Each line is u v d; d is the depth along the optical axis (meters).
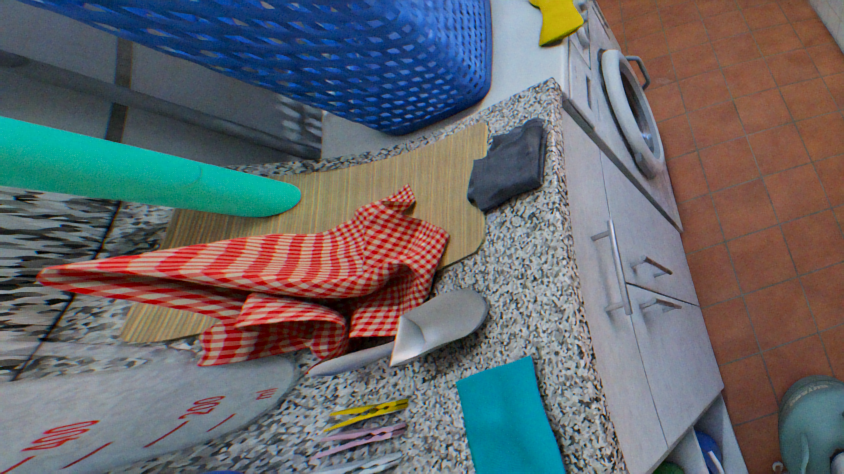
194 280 0.274
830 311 1.221
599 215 0.526
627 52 1.554
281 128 0.468
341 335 0.315
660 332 0.649
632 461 0.363
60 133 0.308
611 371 0.404
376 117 0.459
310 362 0.318
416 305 0.324
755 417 1.133
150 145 0.399
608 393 0.376
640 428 0.420
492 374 0.311
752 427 1.125
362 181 0.375
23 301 0.332
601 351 0.397
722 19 1.598
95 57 0.410
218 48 0.340
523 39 0.509
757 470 1.088
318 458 0.294
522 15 0.528
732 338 1.201
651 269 0.728
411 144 0.396
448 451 0.292
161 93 0.421
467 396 0.305
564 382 0.314
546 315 0.331
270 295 0.293
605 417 0.320
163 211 0.367
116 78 0.410
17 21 0.398
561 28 0.486
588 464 0.294
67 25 0.412
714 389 0.924
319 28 0.330
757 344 1.196
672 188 1.346
